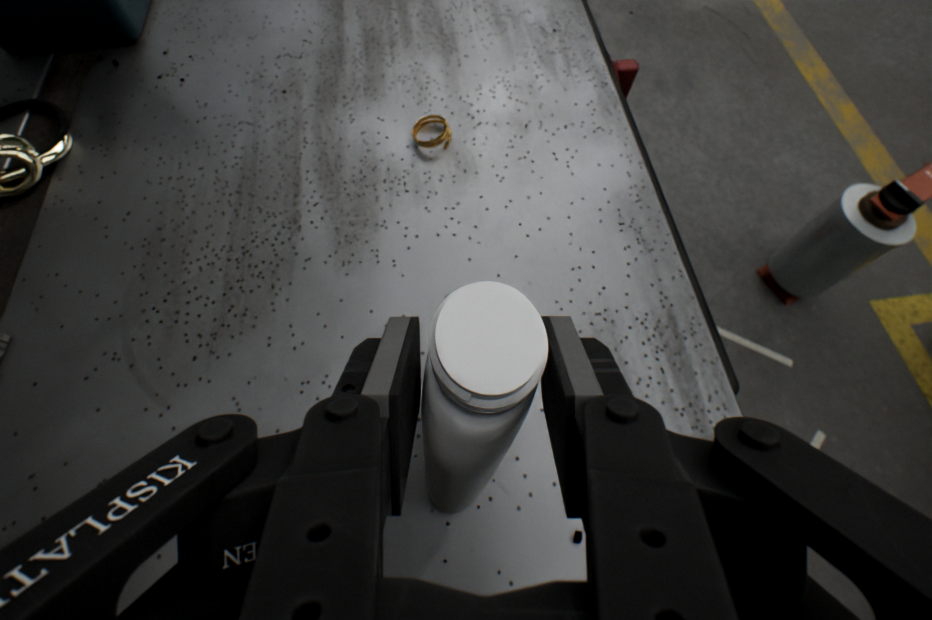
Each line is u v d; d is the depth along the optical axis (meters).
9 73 0.323
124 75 0.323
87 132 0.299
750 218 1.171
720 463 0.080
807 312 1.055
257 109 0.309
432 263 0.256
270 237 0.263
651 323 0.241
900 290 1.082
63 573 0.061
